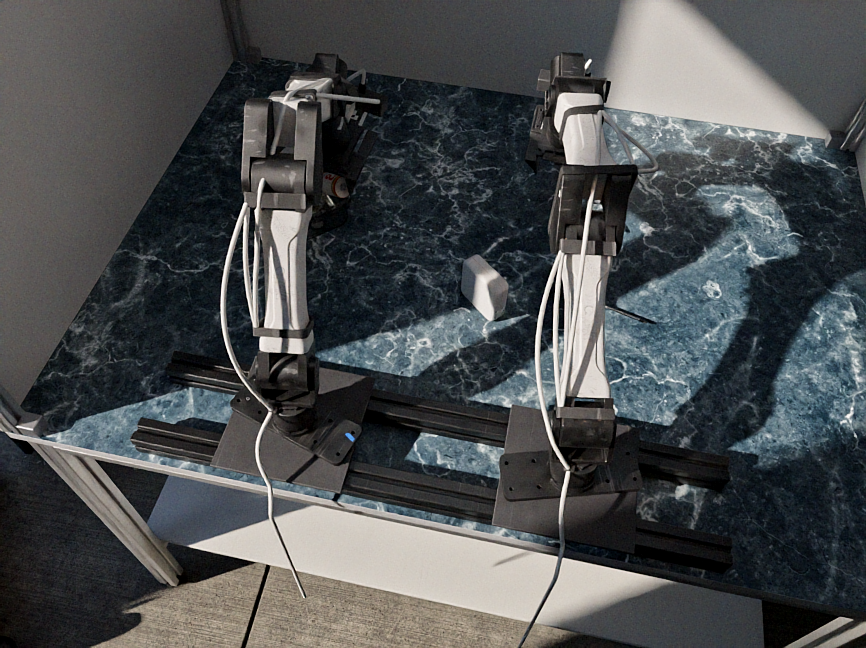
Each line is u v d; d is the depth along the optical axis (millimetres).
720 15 1408
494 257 1358
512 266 1346
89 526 1890
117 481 1964
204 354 1220
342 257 1351
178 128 1498
